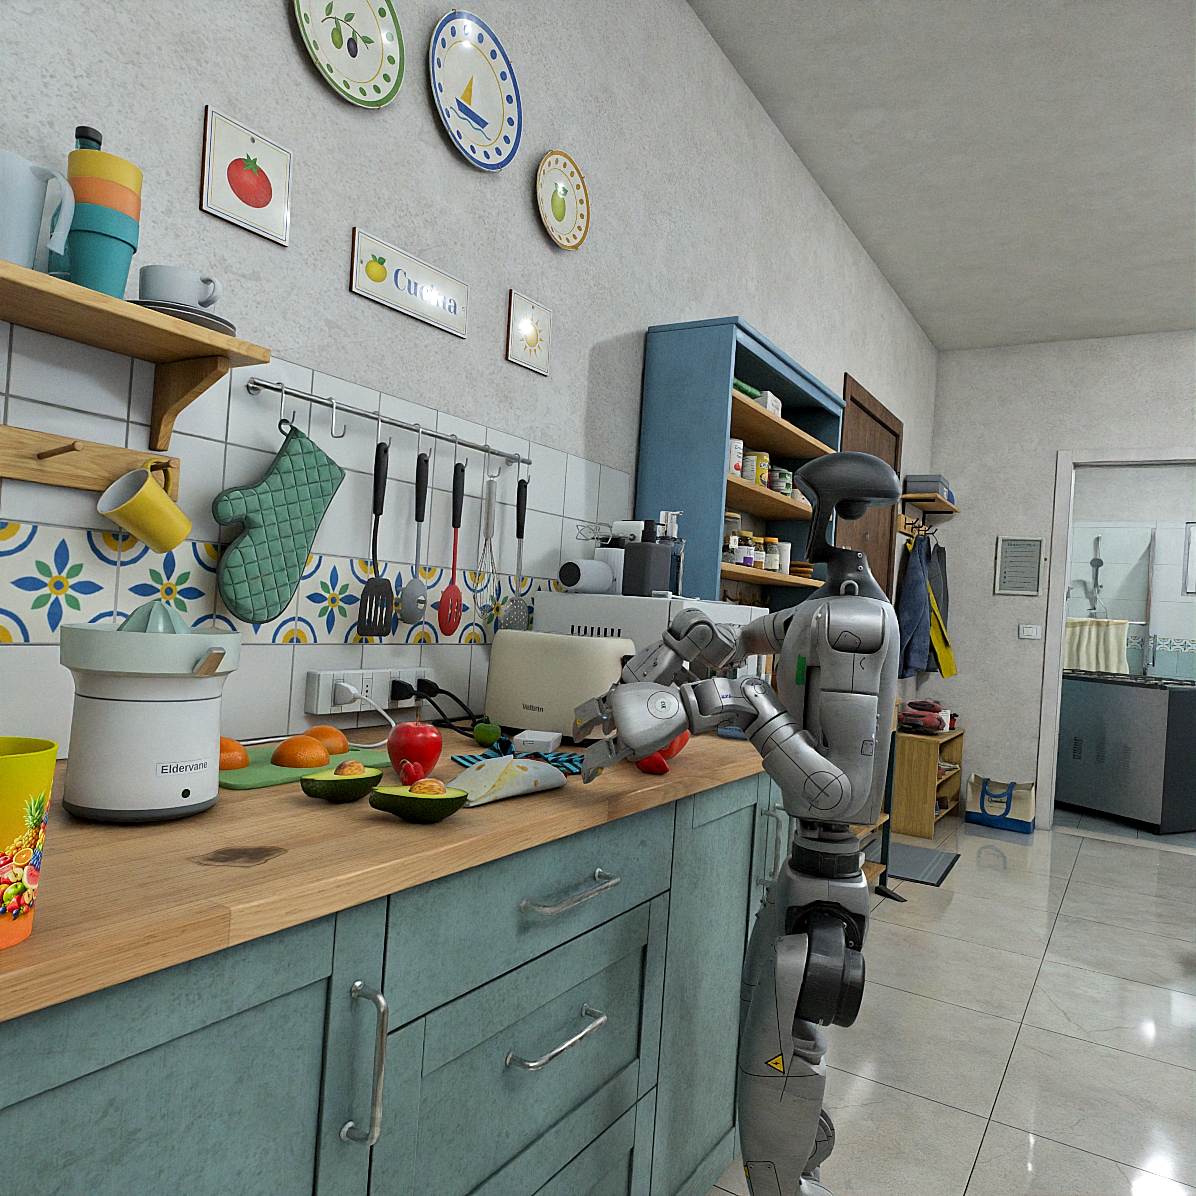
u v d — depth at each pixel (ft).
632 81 7.468
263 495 4.301
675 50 8.069
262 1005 2.394
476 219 5.892
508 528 6.308
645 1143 4.341
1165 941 10.858
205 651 2.917
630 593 6.167
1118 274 13.640
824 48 8.741
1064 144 10.152
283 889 2.359
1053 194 11.314
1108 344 16.462
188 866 2.495
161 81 4.026
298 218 4.695
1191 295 14.263
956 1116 6.626
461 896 3.049
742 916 5.319
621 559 6.597
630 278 7.611
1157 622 23.957
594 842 3.779
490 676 5.423
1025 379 17.169
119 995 2.032
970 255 13.314
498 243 6.097
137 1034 2.074
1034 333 16.551
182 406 3.974
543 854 3.458
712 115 8.776
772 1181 3.458
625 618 5.866
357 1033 2.669
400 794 3.103
